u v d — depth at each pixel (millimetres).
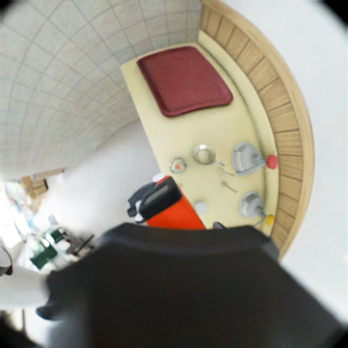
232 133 326
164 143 370
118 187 1447
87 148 1203
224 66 213
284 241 198
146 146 1257
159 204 77
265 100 171
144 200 96
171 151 375
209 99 285
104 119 808
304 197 115
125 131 1232
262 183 353
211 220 427
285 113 120
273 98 133
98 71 254
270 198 321
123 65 272
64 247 1240
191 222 76
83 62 145
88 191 1560
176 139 361
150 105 335
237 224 420
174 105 310
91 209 1665
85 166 1441
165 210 77
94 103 507
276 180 263
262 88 148
